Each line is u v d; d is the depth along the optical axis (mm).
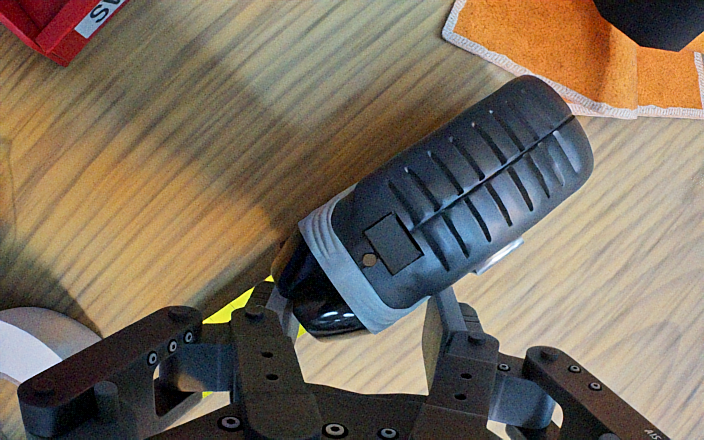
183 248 236
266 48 237
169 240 236
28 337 193
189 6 238
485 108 165
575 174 169
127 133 237
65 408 96
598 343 234
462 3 234
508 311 234
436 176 160
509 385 140
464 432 93
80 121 237
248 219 236
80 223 236
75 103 238
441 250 160
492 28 234
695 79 233
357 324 161
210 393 223
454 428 94
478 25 234
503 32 234
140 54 238
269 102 237
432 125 236
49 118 238
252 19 238
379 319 162
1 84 238
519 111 166
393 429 106
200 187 236
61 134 237
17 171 237
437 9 237
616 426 108
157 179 237
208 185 236
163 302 236
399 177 162
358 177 236
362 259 167
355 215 163
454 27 234
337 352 235
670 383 233
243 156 236
